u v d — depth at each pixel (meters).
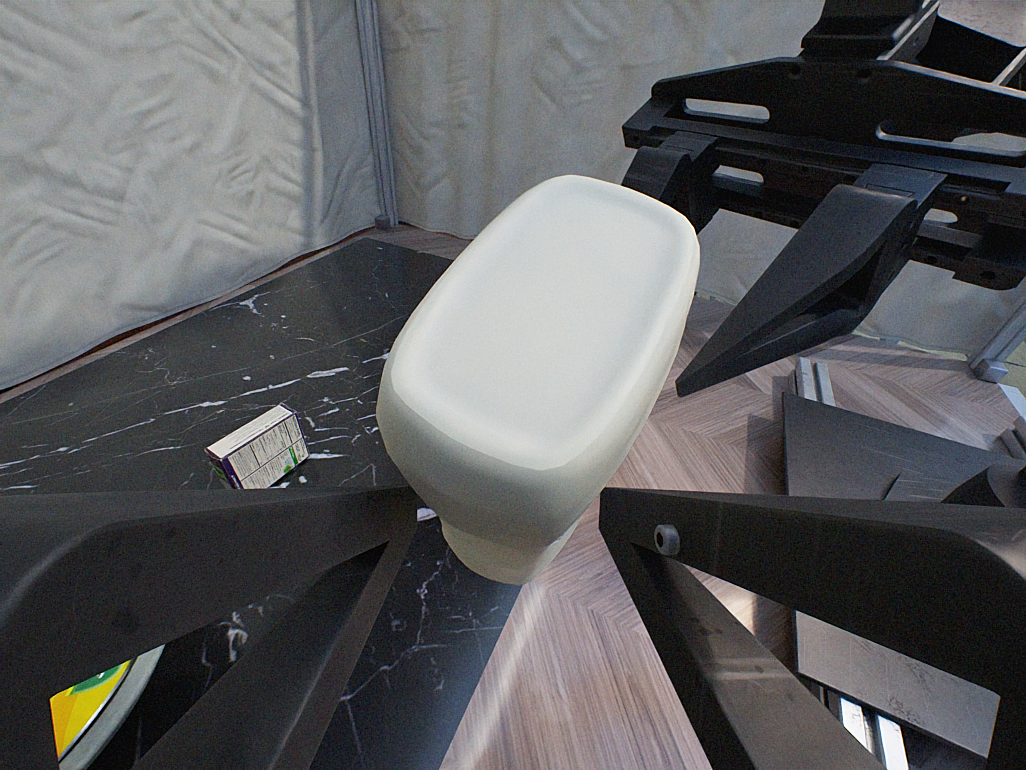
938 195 0.131
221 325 0.731
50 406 0.561
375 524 0.074
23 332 0.582
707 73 0.178
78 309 0.636
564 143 0.893
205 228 0.746
